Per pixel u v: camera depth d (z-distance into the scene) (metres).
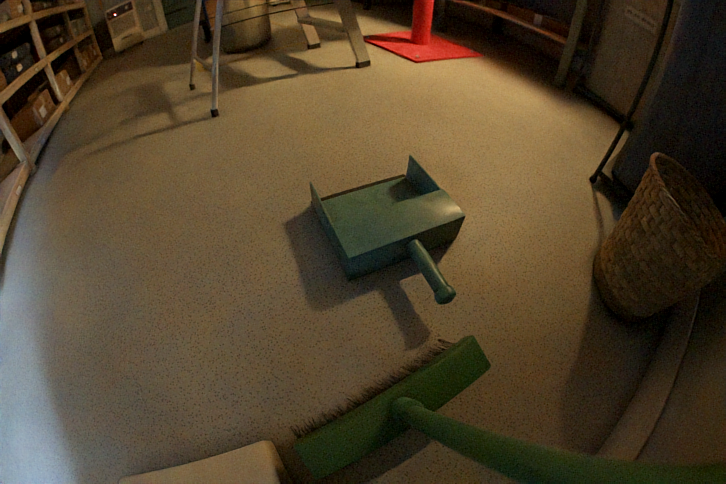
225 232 0.618
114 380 0.412
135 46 2.320
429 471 0.348
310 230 0.617
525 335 0.470
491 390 0.417
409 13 2.092
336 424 0.302
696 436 0.119
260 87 1.059
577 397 0.386
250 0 1.165
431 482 0.336
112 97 1.268
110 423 0.360
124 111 1.090
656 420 0.232
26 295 0.501
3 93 0.550
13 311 0.465
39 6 0.697
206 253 0.586
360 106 0.928
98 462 0.306
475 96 1.009
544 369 0.428
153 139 0.882
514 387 0.416
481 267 0.558
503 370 0.436
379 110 0.911
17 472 0.201
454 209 0.543
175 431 0.374
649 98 0.452
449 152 0.776
